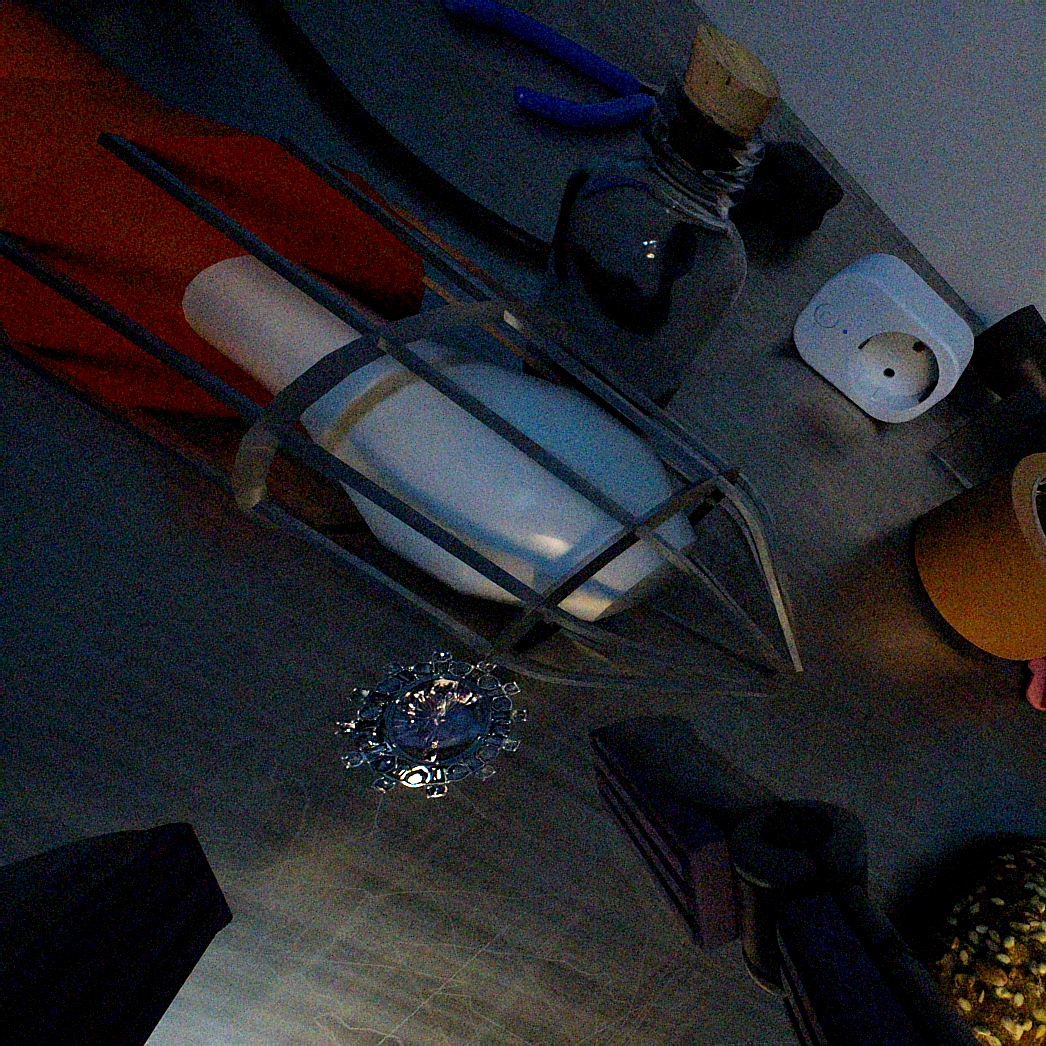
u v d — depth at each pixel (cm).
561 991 10.8
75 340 7.9
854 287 20.1
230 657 9.9
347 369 7.1
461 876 10.6
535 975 10.7
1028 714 23.3
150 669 9.3
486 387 8.6
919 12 27.6
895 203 34.5
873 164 33.3
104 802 8.5
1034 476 20.1
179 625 9.7
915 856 17.0
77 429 9.9
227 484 8.1
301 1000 8.9
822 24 29.4
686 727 7.2
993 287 35.9
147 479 10.2
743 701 15.6
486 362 9.5
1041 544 18.3
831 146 33.5
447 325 7.7
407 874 10.2
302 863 9.5
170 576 9.8
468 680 9.7
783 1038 12.8
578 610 10.3
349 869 9.8
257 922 8.9
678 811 5.1
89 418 10.0
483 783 11.4
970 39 27.6
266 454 7.4
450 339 14.6
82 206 6.7
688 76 8.7
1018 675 23.9
